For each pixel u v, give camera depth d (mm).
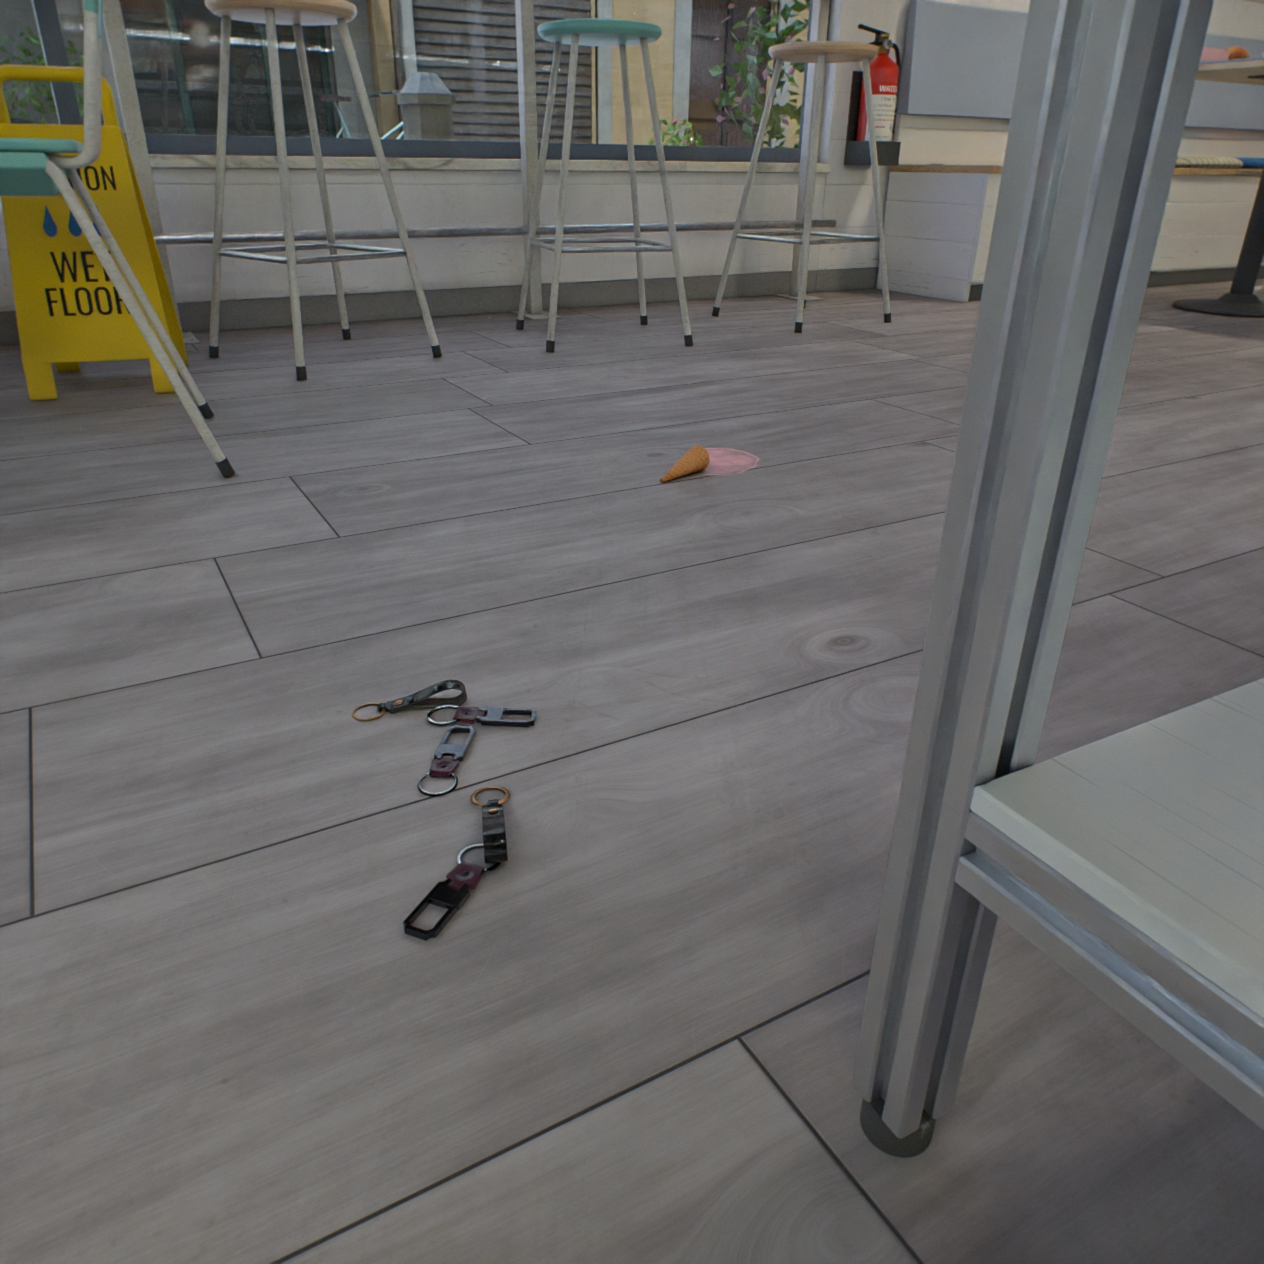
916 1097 453
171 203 2560
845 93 3447
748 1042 540
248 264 2708
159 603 1061
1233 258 4143
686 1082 516
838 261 3719
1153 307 3418
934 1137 489
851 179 3602
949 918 402
